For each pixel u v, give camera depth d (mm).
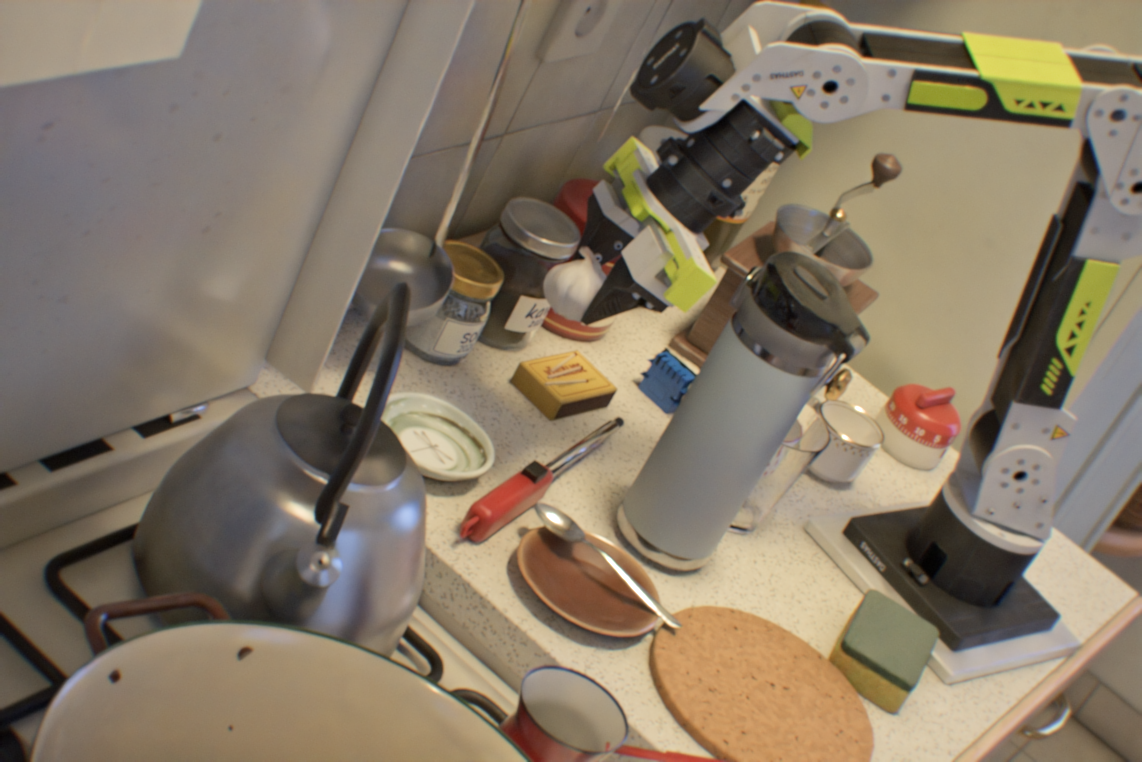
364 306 1762
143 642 1269
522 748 1428
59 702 1204
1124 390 2360
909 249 2160
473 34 1776
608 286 1675
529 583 1650
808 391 1688
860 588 1868
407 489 1493
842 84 1614
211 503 1459
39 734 1178
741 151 1646
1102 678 3602
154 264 1497
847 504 1972
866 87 1617
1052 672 1908
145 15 813
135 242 1463
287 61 1479
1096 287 1725
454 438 1766
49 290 1418
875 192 2165
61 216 1382
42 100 1300
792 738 1652
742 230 2250
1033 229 2090
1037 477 1822
